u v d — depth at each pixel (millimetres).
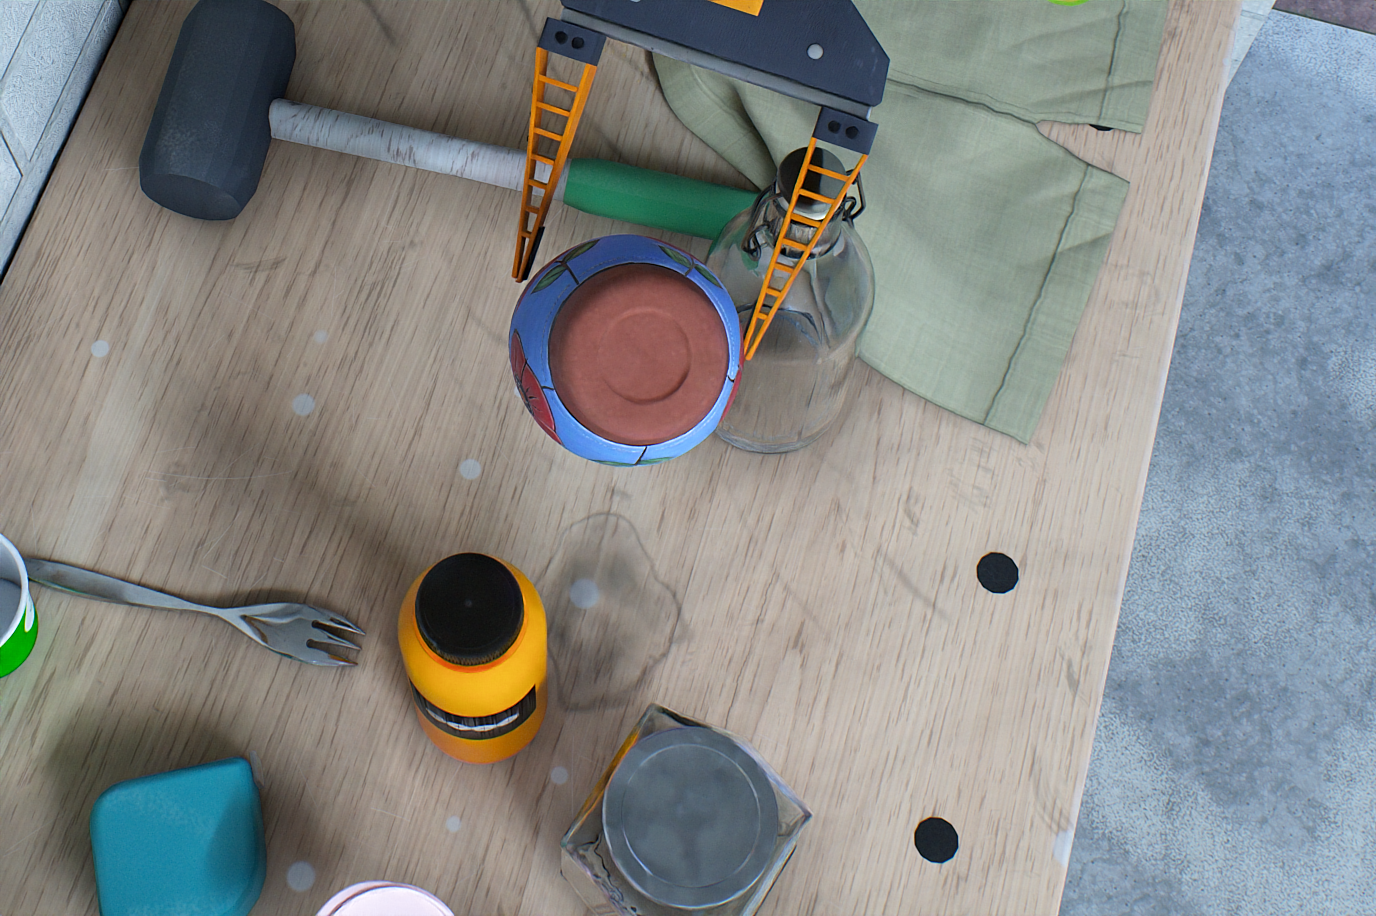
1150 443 1044
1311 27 2131
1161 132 1119
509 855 967
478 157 1087
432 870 965
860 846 964
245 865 934
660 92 1139
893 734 985
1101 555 1020
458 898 959
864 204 903
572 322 777
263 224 1112
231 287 1097
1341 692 1840
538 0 1167
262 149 1091
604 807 858
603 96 1139
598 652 1007
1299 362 1975
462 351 1077
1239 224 2039
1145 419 1049
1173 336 1069
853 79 830
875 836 965
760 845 850
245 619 1009
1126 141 1117
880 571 1020
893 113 1123
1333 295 2003
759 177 1112
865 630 1007
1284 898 1766
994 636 1004
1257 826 1793
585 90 858
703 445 1051
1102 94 1126
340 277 1097
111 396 1072
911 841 964
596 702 996
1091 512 1029
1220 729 1829
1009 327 1070
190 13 1115
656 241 815
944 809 970
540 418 807
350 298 1092
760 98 1099
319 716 998
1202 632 1867
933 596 1014
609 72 1146
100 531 1041
